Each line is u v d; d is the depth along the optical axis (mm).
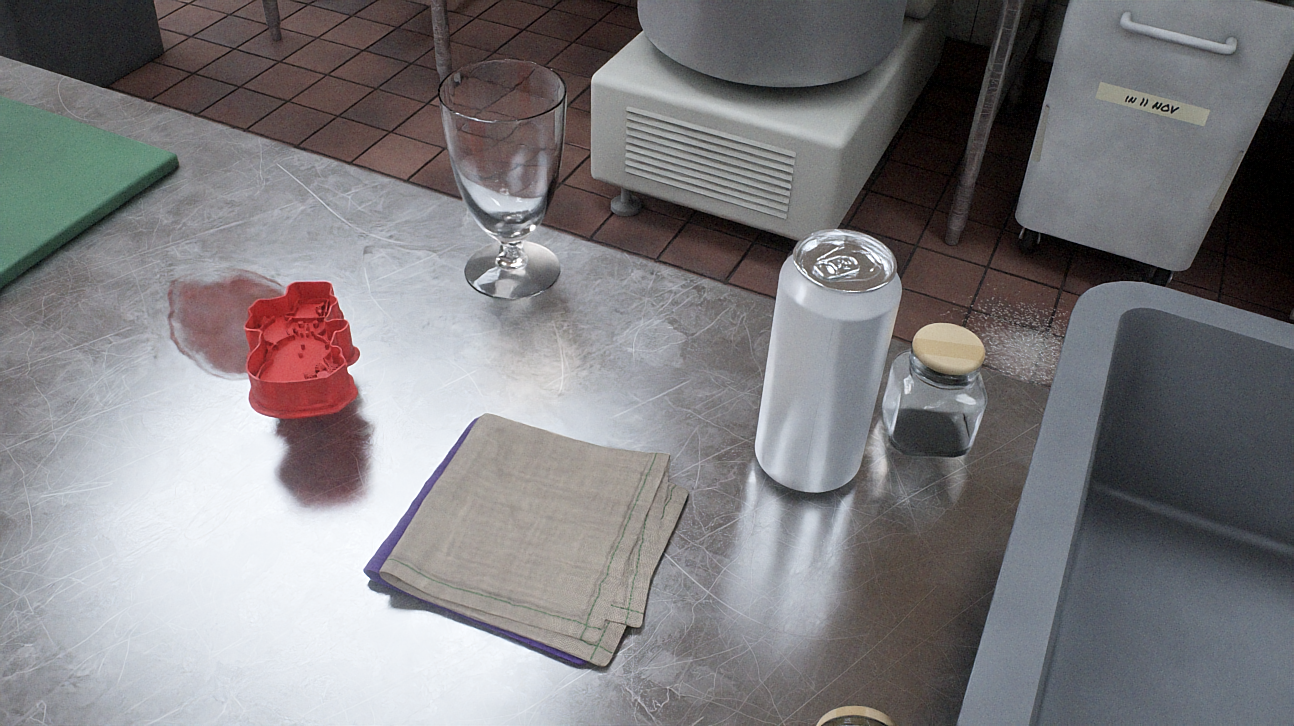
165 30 3072
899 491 678
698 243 2394
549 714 559
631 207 2459
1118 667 583
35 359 738
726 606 612
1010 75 2448
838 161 2097
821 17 2012
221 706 555
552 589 605
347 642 586
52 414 701
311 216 870
